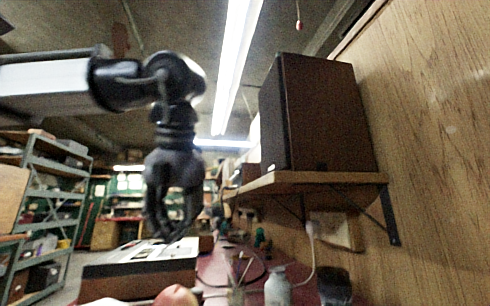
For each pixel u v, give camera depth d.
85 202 5.614
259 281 0.576
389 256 0.405
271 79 0.501
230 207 2.709
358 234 0.477
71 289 2.590
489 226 0.266
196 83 0.253
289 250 0.860
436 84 0.336
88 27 2.108
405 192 0.379
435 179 0.331
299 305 0.434
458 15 0.310
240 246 1.077
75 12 1.945
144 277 0.485
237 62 1.585
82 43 2.310
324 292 0.381
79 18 2.007
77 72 0.252
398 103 0.401
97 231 4.933
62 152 2.747
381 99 0.440
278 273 0.413
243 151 6.178
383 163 0.428
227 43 1.375
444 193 0.318
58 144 2.400
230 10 1.117
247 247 1.047
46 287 2.346
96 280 0.462
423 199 0.347
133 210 5.804
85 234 5.389
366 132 0.452
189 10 1.952
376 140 0.448
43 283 2.322
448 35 0.322
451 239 0.306
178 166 0.264
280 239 0.962
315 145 0.408
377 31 0.459
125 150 6.291
